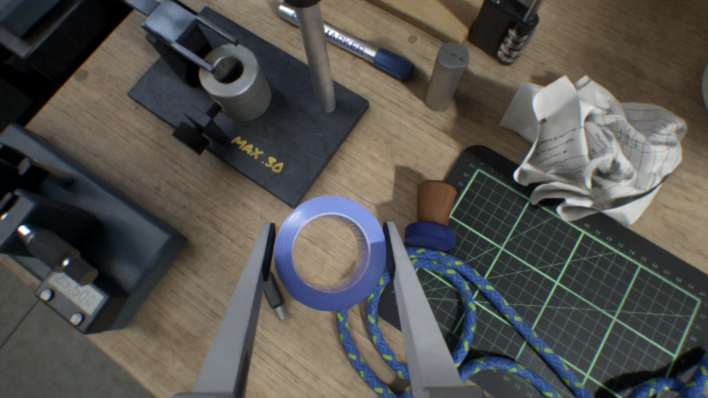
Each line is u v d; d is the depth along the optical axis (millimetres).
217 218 341
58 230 280
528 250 322
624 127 297
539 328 306
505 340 304
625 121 297
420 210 308
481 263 320
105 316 281
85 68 388
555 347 301
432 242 299
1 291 1234
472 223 330
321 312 317
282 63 367
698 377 279
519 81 366
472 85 366
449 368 127
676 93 357
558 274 316
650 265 315
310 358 308
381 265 185
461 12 372
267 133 348
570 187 304
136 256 307
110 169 358
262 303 321
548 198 333
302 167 338
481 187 338
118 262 306
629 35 375
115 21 460
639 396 276
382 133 357
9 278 1244
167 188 351
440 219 301
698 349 297
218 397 113
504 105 360
